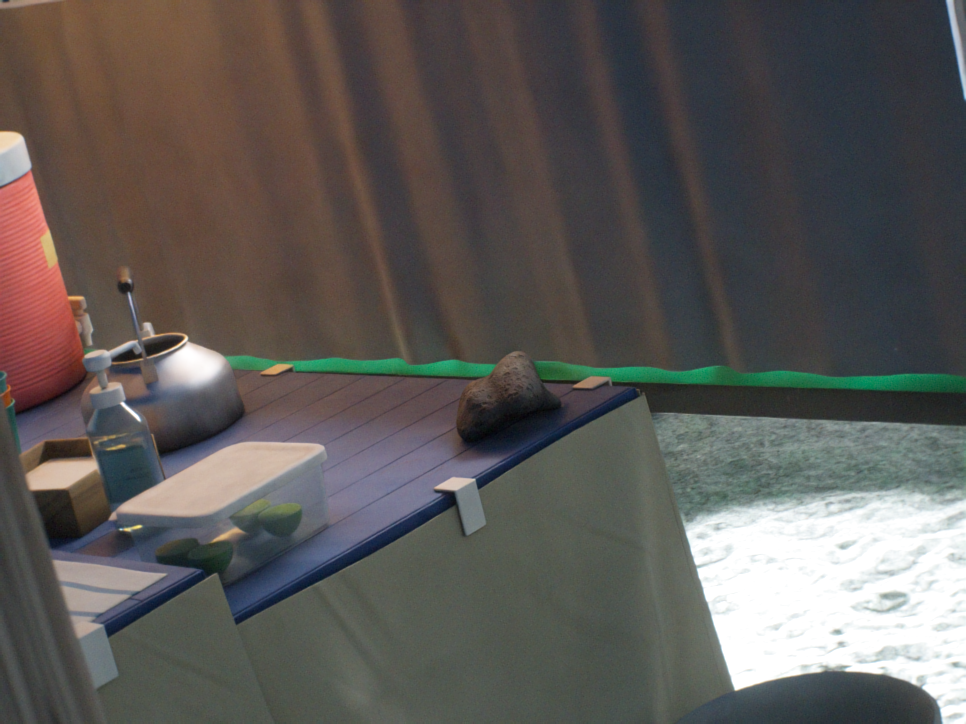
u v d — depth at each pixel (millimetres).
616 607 2847
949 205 2923
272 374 3318
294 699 2528
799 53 2982
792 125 3026
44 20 3936
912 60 2887
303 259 3733
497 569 2734
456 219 3476
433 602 2667
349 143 3562
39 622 419
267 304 3800
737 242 3154
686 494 5108
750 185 3113
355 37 3485
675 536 2934
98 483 2877
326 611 2559
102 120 3928
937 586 4365
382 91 3496
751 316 3183
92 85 3913
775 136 3050
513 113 3338
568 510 2814
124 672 2384
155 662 2409
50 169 4063
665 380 3351
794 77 3000
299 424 3075
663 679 2896
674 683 2925
